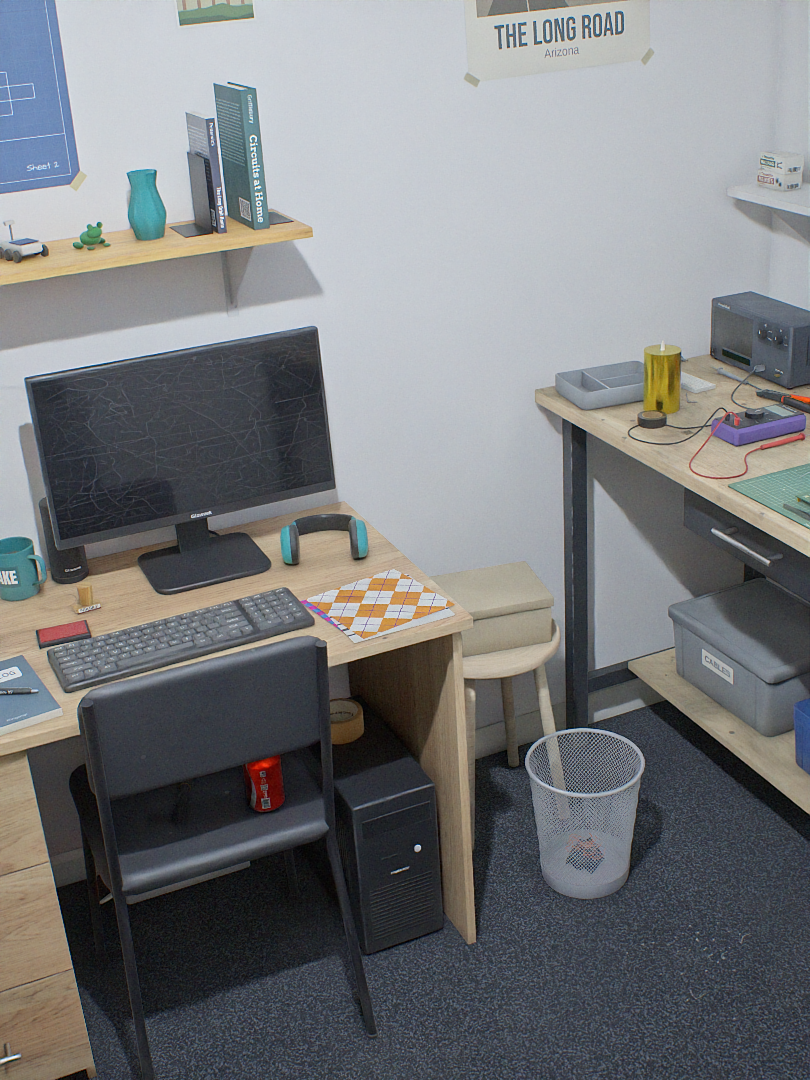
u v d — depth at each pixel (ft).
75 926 9.125
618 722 11.036
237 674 6.858
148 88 7.866
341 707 9.053
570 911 8.984
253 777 7.563
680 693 10.161
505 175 9.017
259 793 7.601
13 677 7.266
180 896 9.355
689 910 8.920
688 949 8.585
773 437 8.500
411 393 9.317
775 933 8.666
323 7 8.115
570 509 9.889
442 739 8.336
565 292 9.536
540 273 9.397
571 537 9.973
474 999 8.301
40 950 7.353
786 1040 7.838
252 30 7.992
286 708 7.100
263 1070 7.872
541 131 9.010
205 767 7.074
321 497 9.318
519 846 9.646
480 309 9.304
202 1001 8.415
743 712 9.705
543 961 8.568
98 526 8.027
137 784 6.945
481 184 8.969
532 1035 8.002
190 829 7.581
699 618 10.006
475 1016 8.170
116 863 7.104
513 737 10.379
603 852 9.507
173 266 8.311
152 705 6.737
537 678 9.446
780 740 9.514
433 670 8.212
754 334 9.488
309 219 8.564
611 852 8.933
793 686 9.413
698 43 9.259
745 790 10.087
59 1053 7.656
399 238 8.866
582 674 10.483
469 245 9.094
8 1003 7.391
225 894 9.349
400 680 8.817
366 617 7.732
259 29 8.006
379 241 8.815
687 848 9.510
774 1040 7.844
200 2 7.803
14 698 7.063
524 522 10.104
